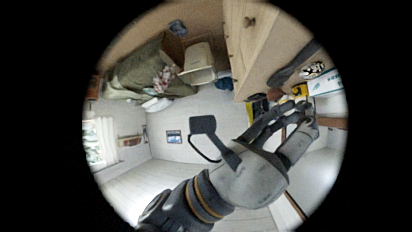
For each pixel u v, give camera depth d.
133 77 0.642
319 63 0.084
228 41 0.493
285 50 0.094
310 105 0.057
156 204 0.055
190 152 1.896
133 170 1.314
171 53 0.746
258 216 0.517
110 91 0.702
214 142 0.071
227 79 1.164
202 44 0.708
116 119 1.153
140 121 1.849
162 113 1.948
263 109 0.481
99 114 0.778
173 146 1.957
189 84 1.292
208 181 0.062
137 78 0.695
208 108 1.770
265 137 0.110
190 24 0.525
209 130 0.069
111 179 0.799
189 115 1.840
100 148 0.704
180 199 0.054
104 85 0.704
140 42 0.546
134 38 0.458
